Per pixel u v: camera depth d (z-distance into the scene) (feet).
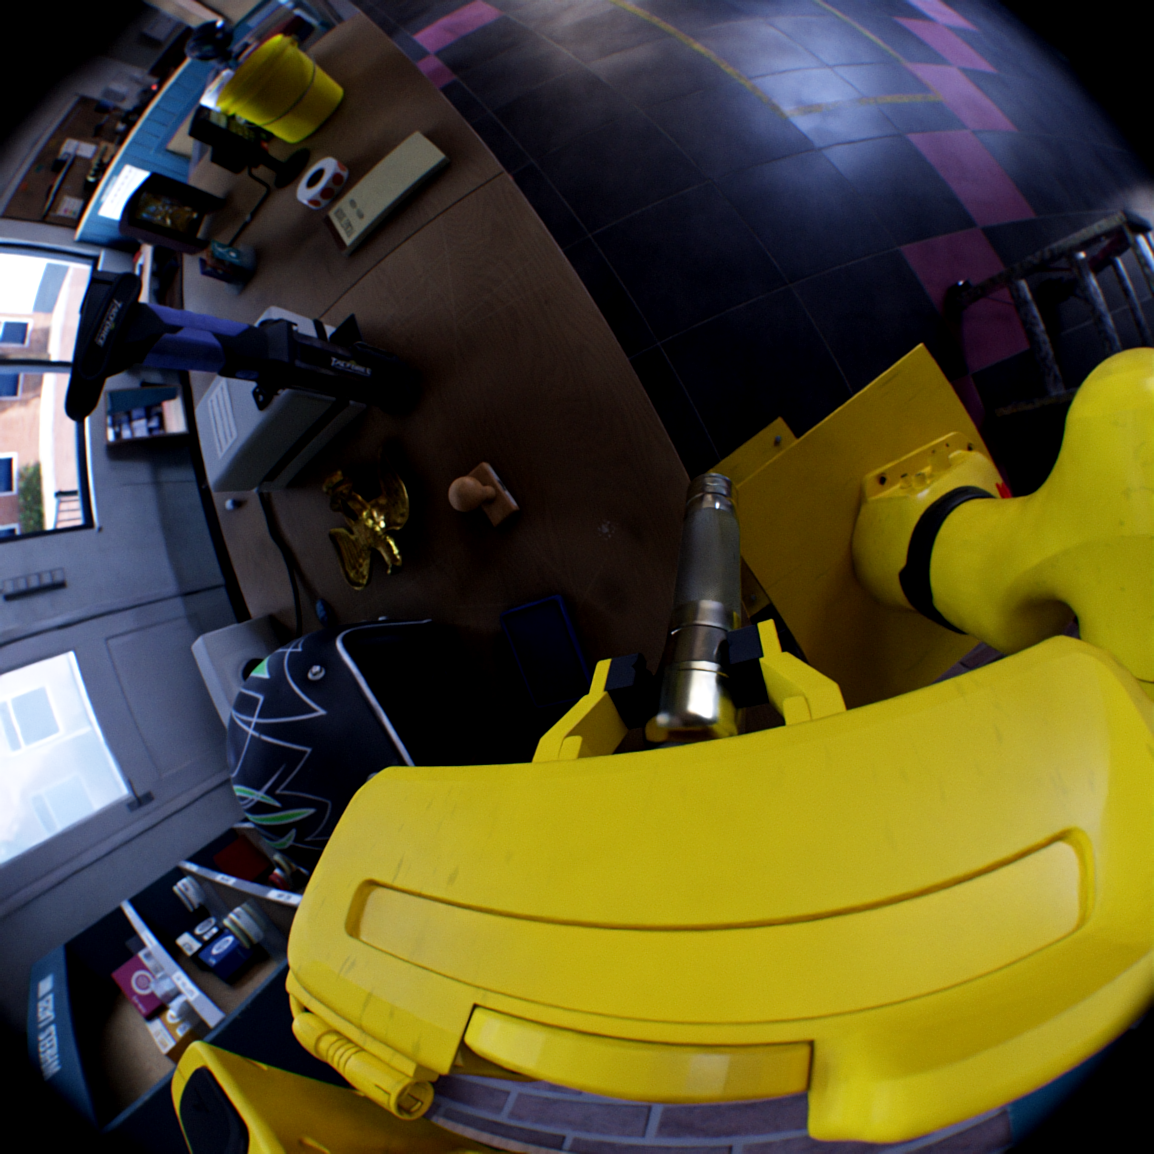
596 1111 0.870
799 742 0.220
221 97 0.781
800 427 3.702
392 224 1.314
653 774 0.255
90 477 4.178
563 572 1.376
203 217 1.542
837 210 2.998
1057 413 2.553
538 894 0.211
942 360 3.040
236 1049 0.760
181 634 5.464
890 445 1.186
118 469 4.829
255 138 1.048
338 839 0.315
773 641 0.344
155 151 2.773
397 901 0.246
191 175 1.708
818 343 3.465
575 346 1.231
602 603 1.358
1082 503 0.290
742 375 3.770
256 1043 0.869
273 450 1.330
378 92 1.179
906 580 0.965
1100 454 0.233
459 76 3.643
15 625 2.528
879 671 1.326
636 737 1.408
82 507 4.098
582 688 1.387
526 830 0.258
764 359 3.671
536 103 3.548
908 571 0.943
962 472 0.913
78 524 3.989
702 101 3.014
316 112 1.186
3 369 2.212
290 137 1.287
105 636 4.068
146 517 5.300
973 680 0.178
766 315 3.563
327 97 1.141
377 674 1.590
